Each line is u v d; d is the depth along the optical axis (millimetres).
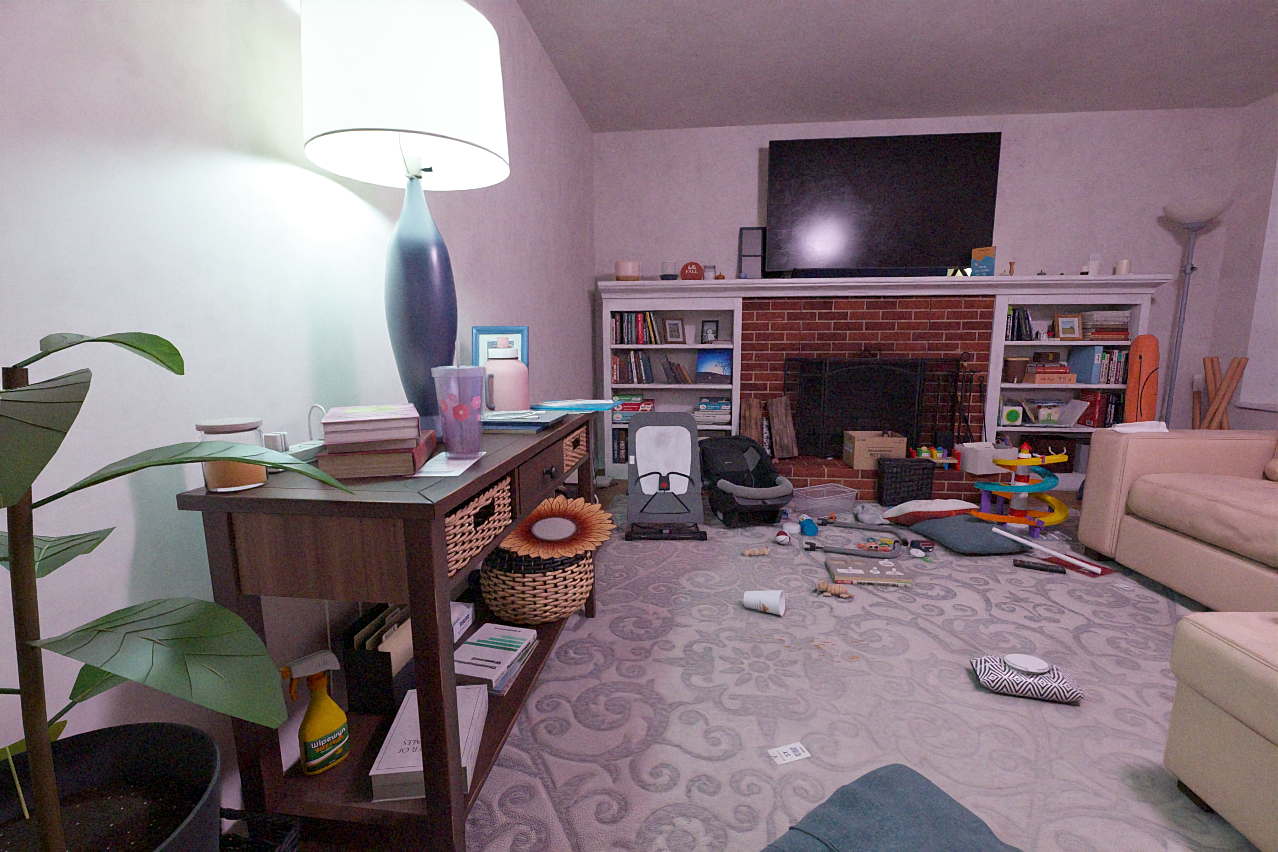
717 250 3964
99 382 773
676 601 2110
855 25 2579
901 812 983
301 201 1156
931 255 3636
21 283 680
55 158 713
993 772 1262
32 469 314
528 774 1267
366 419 917
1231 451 2251
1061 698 1488
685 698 1537
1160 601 2074
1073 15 2479
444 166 1357
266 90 1057
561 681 1616
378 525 826
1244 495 1880
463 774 975
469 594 1757
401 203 1531
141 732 615
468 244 1960
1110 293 3410
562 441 1541
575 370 3552
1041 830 1108
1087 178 3609
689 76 3089
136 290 822
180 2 878
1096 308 3709
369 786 995
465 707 1128
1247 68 2941
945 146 3524
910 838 922
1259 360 3370
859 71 3029
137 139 818
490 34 1103
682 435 3091
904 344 3639
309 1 987
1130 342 3456
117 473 496
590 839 1100
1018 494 2880
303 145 1157
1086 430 3570
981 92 3280
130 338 540
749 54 2848
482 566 1616
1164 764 1212
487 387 1611
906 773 1110
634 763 1300
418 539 812
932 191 3574
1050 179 3636
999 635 1850
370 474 924
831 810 1004
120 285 799
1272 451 2245
